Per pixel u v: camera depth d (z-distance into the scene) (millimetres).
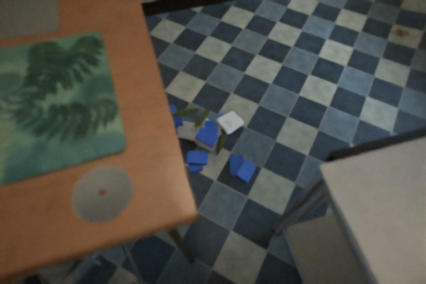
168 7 2155
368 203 692
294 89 1842
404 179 723
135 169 576
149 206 540
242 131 1685
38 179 565
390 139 783
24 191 552
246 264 1332
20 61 706
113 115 632
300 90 1839
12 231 517
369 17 2189
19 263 492
